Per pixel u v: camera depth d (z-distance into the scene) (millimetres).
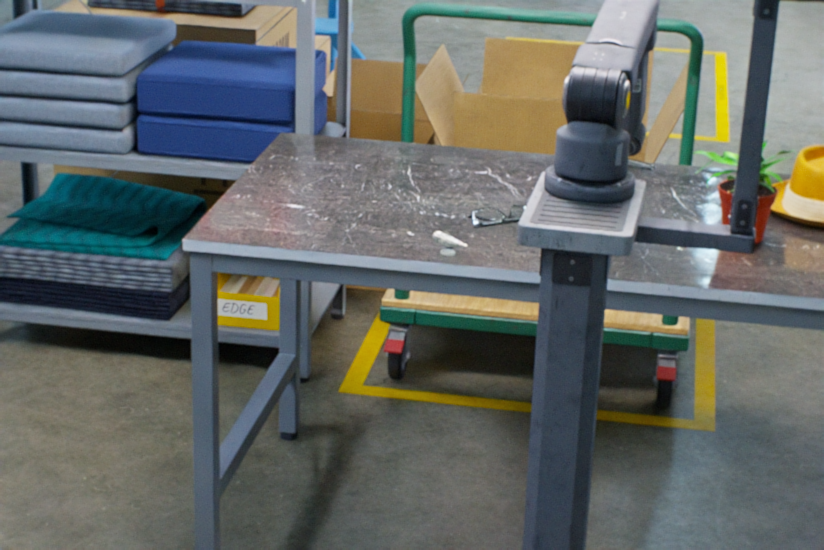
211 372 2986
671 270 2827
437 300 4023
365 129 4515
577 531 2374
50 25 4078
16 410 3856
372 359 4200
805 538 3416
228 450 3226
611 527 3432
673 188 3266
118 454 3665
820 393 4099
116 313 4106
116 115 3896
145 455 3665
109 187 4416
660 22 3605
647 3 2504
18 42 3920
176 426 3806
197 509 3094
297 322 3657
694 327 4477
